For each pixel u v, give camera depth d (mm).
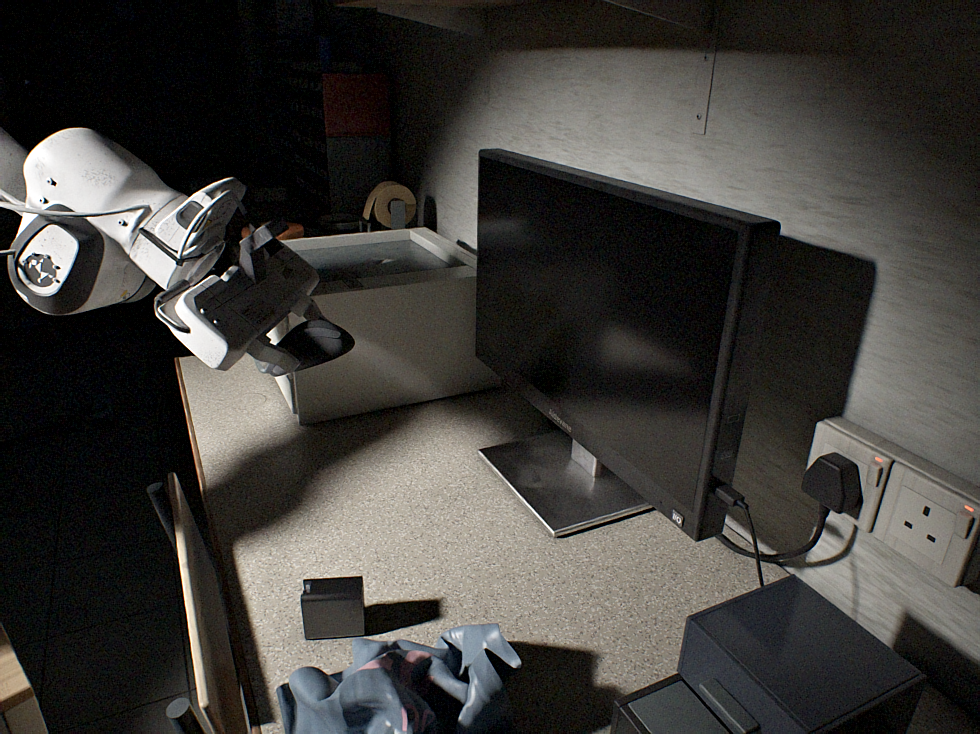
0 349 3253
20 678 712
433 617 743
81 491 2234
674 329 701
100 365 3130
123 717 1476
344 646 704
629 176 971
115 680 1563
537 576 805
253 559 823
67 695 1523
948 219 593
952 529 597
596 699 650
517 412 1174
